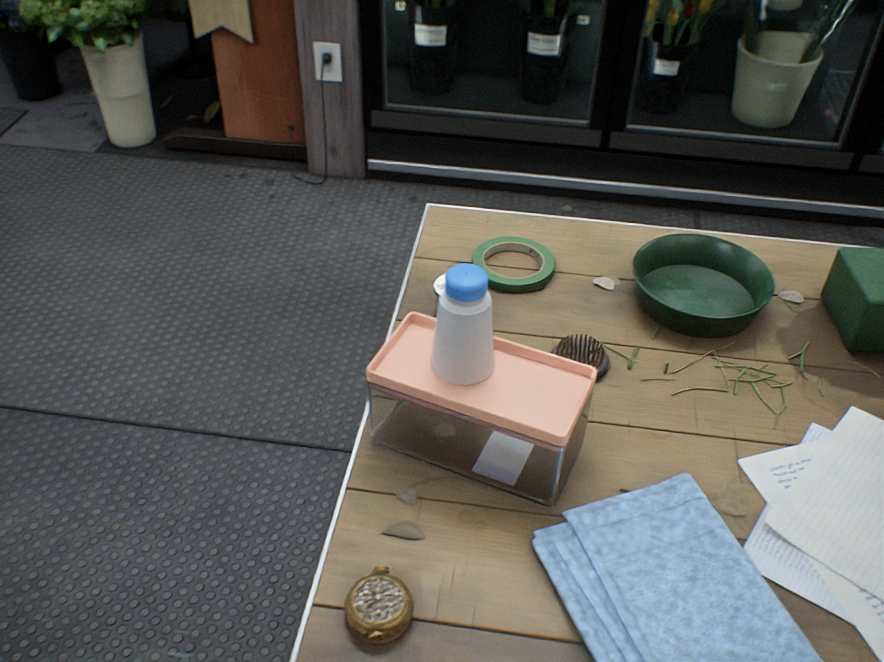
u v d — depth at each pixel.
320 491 1.977
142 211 2.814
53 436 2.085
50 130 3.217
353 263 2.625
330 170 2.983
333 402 2.183
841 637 0.738
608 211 2.870
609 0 2.445
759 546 0.804
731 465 0.881
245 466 2.027
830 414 0.938
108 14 2.711
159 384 2.218
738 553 0.776
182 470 2.014
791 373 0.985
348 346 2.342
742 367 0.991
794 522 0.823
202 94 3.452
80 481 1.984
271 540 1.874
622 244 1.170
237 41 2.807
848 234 2.798
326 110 2.837
